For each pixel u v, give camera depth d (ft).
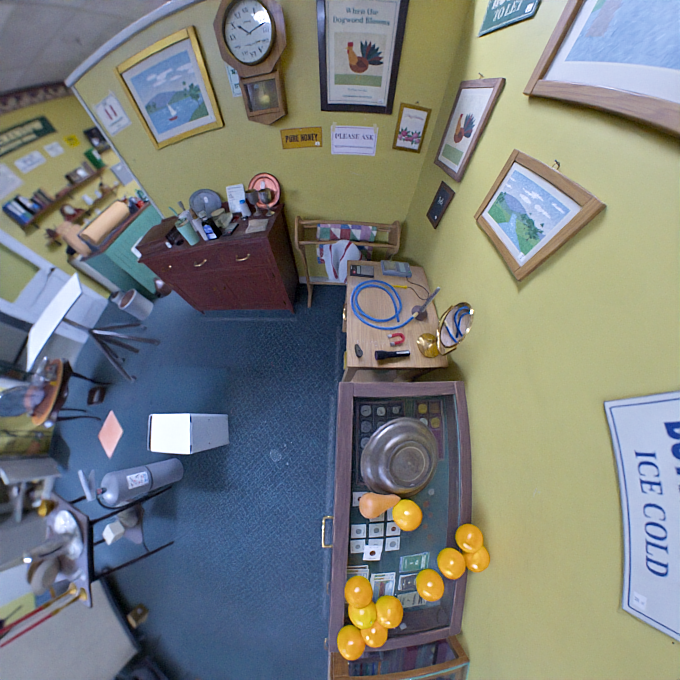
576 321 0.601
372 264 2.805
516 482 0.844
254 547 2.741
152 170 1.978
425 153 2.111
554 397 0.721
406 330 2.301
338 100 1.497
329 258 3.779
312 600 2.151
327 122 1.820
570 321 0.641
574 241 0.545
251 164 2.401
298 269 5.365
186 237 2.517
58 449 2.768
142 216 4.223
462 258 1.782
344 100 1.494
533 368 0.917
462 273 1.816
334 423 4.172
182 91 1.023
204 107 1.327
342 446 1.449
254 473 3.586
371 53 0.898
